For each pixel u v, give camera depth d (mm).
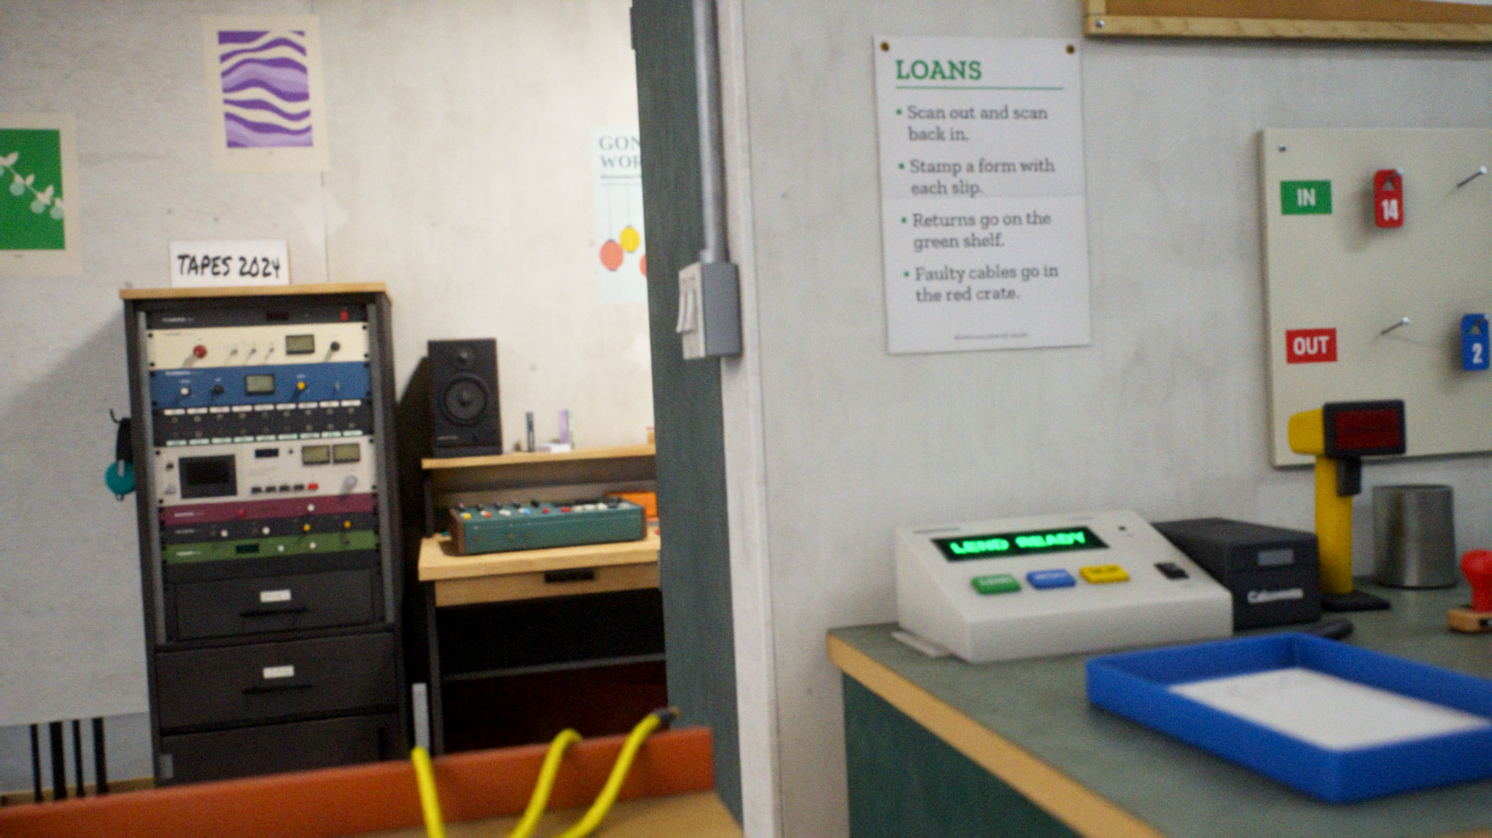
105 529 3325
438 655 2890
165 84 3342
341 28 3445
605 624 3611
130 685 3346
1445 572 1223
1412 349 1319
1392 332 1313
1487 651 966
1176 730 777
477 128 3536
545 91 3579
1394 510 1234
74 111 3291
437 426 3298
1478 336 1318
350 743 2976
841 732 1190
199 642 2911
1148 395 1261
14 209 3260
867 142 1186
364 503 2997
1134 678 818
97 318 3312
